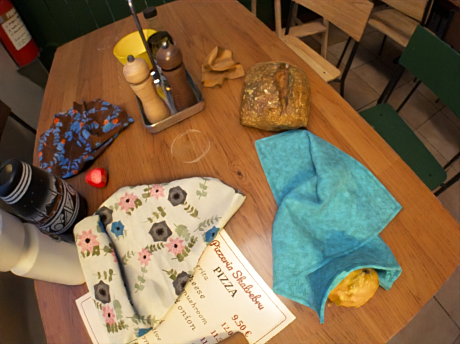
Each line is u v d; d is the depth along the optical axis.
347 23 0.910
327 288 0.244
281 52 0.641
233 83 0.556
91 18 1.133
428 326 0.742
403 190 0.403
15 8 0.667
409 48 0.769
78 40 0.692
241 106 0.449
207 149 0.441
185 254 0.309
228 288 0.293
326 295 0.239
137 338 0.219
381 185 0.405
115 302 0.227
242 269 0.312
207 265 0.311
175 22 0.742
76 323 0.215
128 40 0.547
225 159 0.430
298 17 2.129
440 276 0.302
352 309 0.279
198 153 0.434
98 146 0.412
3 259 0.129
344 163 0.417
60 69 0.585
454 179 0.701
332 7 0.948
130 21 0.760
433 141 1.395
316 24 1.645
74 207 0.296
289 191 0.393
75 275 0.235
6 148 0.606
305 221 0.353
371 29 2.222
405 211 0.378
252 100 0.437
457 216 1.078
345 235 0.340
